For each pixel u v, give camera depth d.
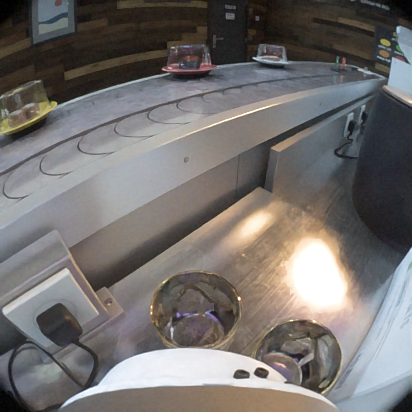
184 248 0.379
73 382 0.204
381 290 0.301
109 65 2.228
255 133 0.416
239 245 0.384
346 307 0.289
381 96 0.360
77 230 0.251
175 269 0.349
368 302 0.289
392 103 0.321
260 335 0.270
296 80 0.657
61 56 1.779
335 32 2.743
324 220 0.469
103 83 2.299
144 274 0.341
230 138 0.373
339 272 0.336
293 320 0.192
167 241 0.402
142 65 2.507
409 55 0.672
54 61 1.754
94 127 0.346
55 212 0.220
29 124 0.344
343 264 0.347
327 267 0.345
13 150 0.307
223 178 0.432
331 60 3.080
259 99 0.453
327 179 0.582
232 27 3.036
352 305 0.290
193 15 2.537
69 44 1.761
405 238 0.362
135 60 2.413
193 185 0.383
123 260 0.346
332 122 0.625
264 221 0.425
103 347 0.250
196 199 0.405
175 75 0.590
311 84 0.634
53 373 0.207
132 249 0.350
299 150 0.524
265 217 0.433
